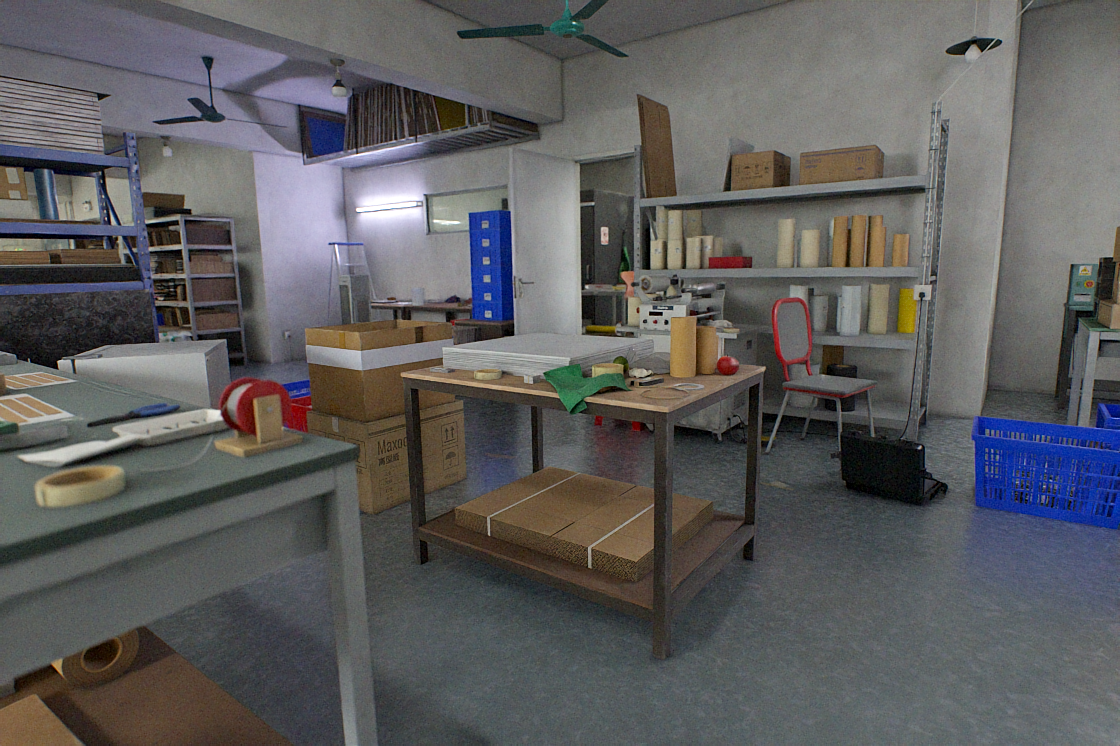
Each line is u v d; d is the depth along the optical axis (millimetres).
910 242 4561
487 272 5952
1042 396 5175
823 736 1502
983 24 4120
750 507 2374
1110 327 2983
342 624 1024
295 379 6657
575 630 1967
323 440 1032
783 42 4874
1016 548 2458
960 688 1658
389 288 8123
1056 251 5109
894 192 4224
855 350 4892
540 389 1948
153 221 7409
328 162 7711
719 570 2108
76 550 702
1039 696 1618
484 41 5221
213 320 7413
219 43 5447
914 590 2162
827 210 4865
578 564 2067
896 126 4506
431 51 4776
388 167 7799
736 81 5132
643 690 1681
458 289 7380
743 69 5085
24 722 1319
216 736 1305
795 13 4792
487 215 5851
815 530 2668
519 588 2232
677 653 1840
